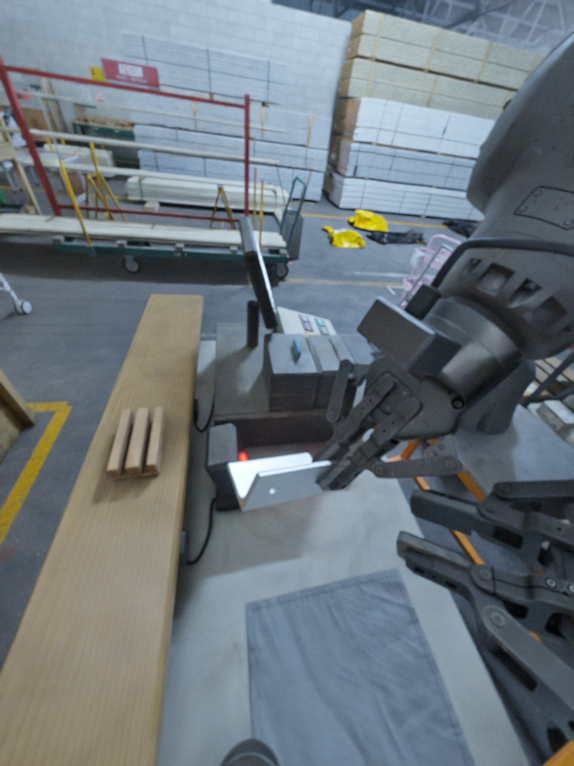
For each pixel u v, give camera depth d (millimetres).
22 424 1603
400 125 6183
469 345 182
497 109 7517
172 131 5991
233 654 394
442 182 7093
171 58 5336
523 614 142
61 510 1324
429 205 7364
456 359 184
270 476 202
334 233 4857
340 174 7251
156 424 435
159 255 3033
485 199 208
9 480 1396
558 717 113
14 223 2790
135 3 6159
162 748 330
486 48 6660
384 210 7260
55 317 2425
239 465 246
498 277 174
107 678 258
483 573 144
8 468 1439
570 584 130
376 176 6784
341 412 249
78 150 6193
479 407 801
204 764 325
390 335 152
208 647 396
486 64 6848
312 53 7099
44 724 236
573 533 147
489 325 178
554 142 162
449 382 187
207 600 434
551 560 149
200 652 391
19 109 2717
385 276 4048
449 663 413
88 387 1894
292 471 212
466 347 182
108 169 3550
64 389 1858
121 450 399
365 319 163
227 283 3293
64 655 266
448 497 189
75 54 6491
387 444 220
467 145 6646
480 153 203
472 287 183
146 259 3529
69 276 2983
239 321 2717
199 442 638
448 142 6543
